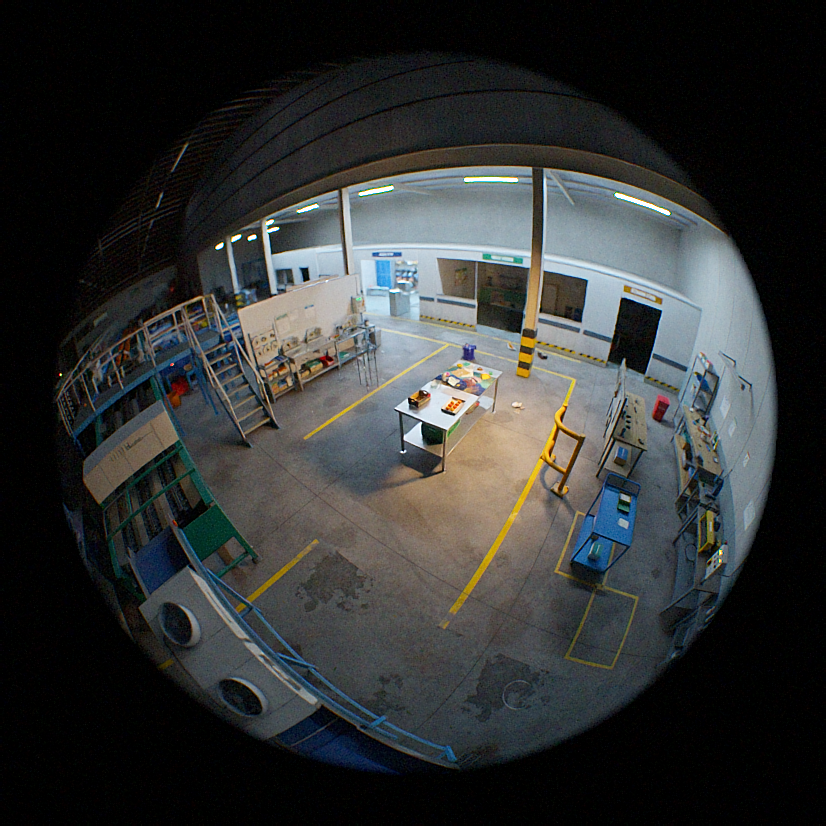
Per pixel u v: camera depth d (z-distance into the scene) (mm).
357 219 14297
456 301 9157
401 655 2226
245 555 2903
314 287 6427
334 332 7480
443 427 3878
